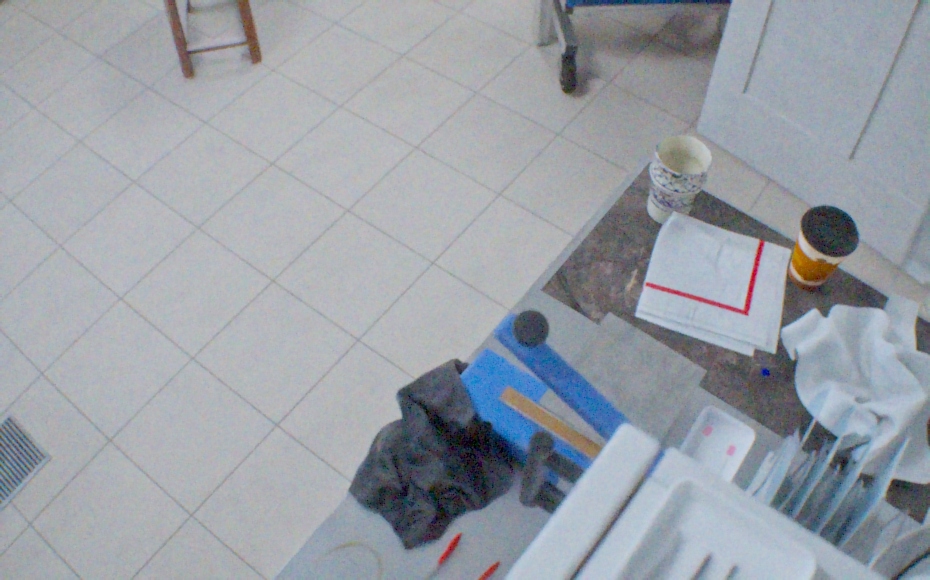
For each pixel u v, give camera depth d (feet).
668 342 3.586
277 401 6.690
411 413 3.304
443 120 8.418
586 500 2.087
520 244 7.559
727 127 7.981
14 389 6.702
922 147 6.452
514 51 9.016
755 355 3.548
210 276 7.364
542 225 7.679
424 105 8.538
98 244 7.568
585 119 8.438
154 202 7.844
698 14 8.894
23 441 6.423
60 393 6.694
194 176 8.022
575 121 8.420
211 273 7.382
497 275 7.373
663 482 2.109
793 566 1.953
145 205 7.824
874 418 3.149
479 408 3.202
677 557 1.983
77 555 5.913
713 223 3.948
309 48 9.059
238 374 6.823
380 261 7.453
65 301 7.211
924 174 6.605
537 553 2.011
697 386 3.470
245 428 6.554
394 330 7.063
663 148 3.758
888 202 7.055
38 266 7.429
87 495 6.196
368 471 3.245
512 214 7.748
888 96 6.408
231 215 7.747
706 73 8.870
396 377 6.818
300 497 6.242
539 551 2.014
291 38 9.163
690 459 2.143
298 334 7.038
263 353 6.934
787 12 6.643
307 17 9.373
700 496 2.043
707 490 2.020
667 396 3.210
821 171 7.444
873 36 6.102
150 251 7.519
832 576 1.950
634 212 3.981
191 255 7.492
